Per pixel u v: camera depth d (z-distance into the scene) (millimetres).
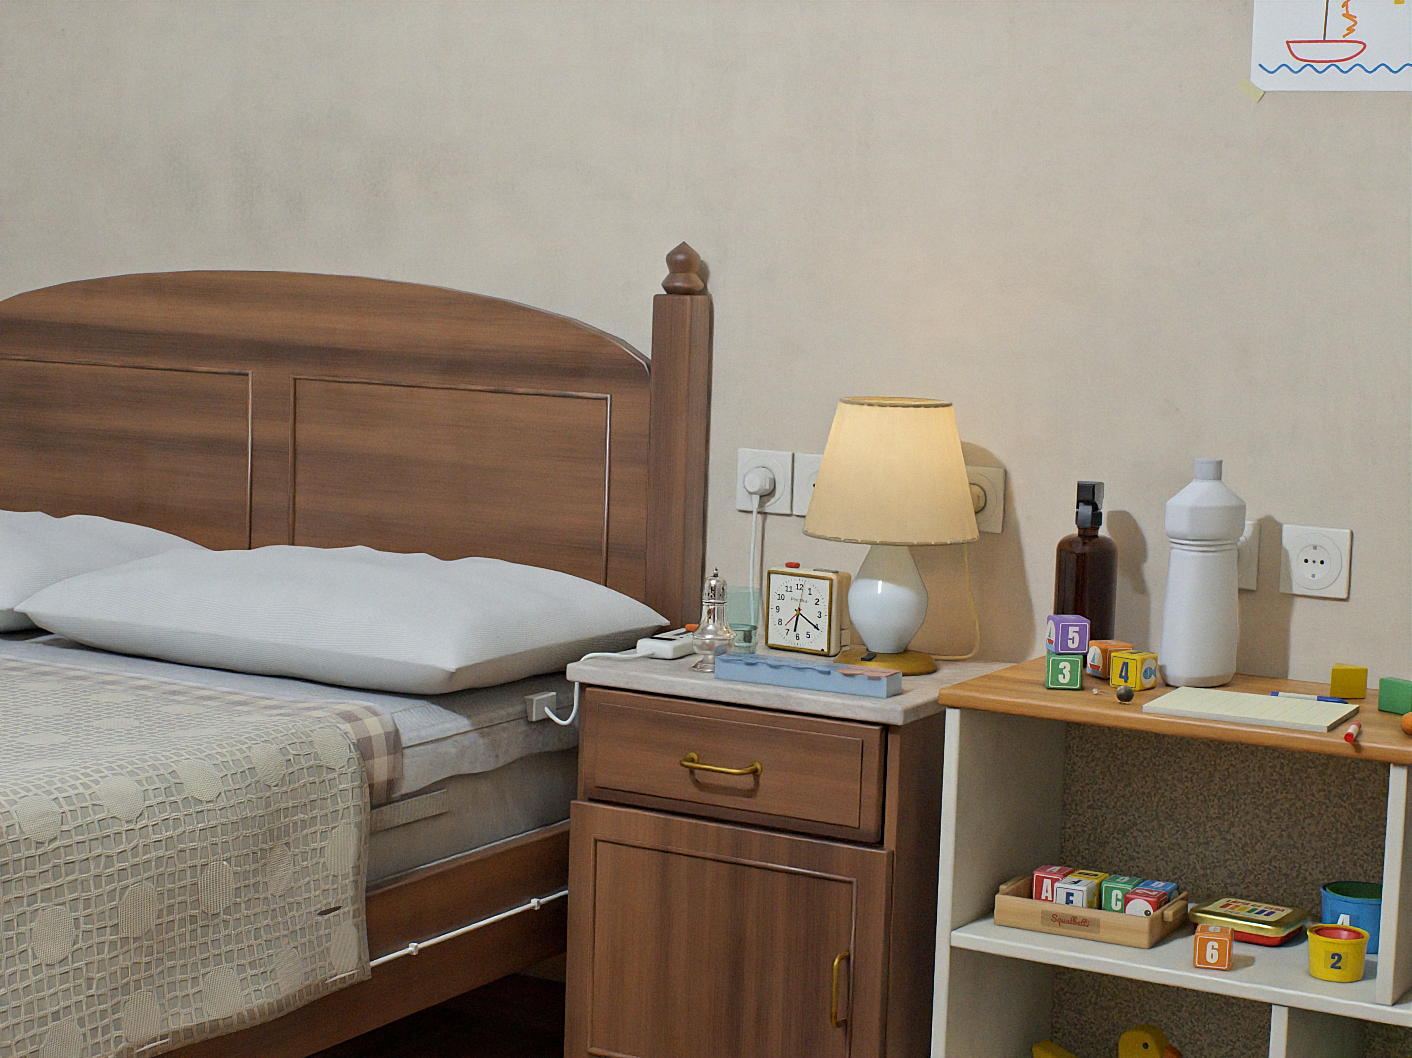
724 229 3328
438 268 3565
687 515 3325
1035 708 2776
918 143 3178
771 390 3311
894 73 3187
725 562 3366
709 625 3008
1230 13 2962
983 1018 2962
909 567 3047
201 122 3763
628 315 3413
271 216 3709
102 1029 2433
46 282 3946
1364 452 2923
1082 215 3075
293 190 3685
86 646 3296
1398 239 2884
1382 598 2926
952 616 3205
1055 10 3072
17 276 3977
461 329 3493
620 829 3019
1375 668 2936
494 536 3492
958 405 3178
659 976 3008
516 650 3039
